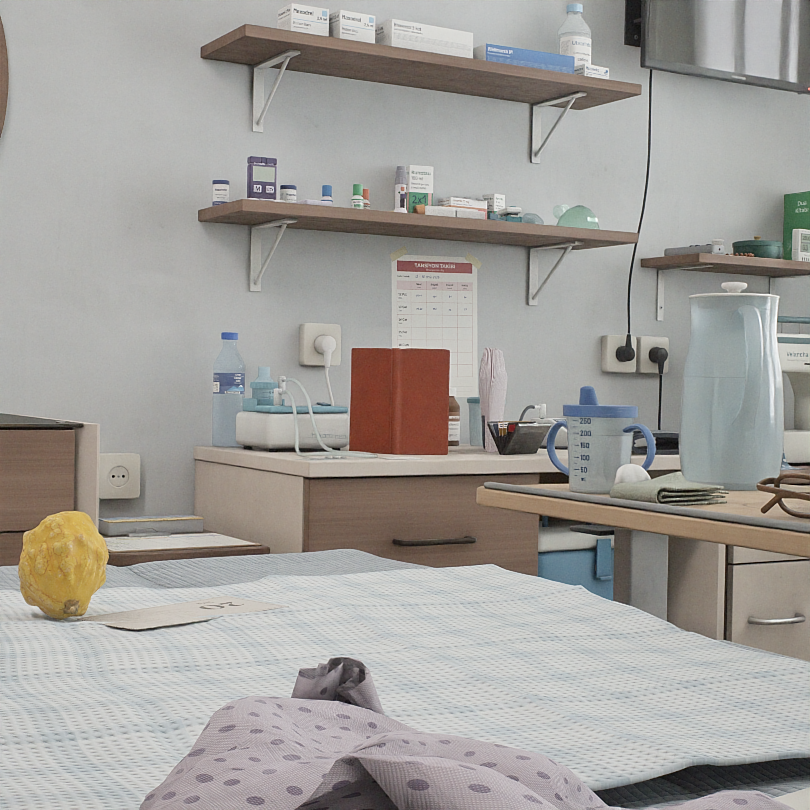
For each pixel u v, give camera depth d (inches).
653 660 34.16
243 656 33.61
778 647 110.78
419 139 115.10
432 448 98.56
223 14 106.32
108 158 102.14
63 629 36.90
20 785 22.69
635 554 60.89
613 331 125.52
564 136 122.35
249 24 98.32
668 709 29.25
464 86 113.81
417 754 18.18
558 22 121.75
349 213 102.57
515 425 101.07
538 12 120.68
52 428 81.59
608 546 105.75
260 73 107.64
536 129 120.53
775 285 135.16
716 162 131.09
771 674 31.96
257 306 108.27
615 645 36.01
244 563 51.73
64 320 100.81
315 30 103.75
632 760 24.33
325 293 111.15
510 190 119.67
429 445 98.55
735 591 108.38
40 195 99.74
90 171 101.50
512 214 112.06
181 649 34.14
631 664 33.63
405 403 98.47
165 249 104.46
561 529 106.38
